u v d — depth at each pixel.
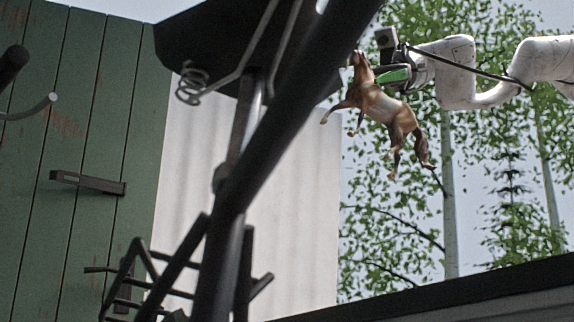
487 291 0.771
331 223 2.766
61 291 1.957
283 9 0.640
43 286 1.947
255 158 0.492
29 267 1.951
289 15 0.648
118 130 2.157
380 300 0.929
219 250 0.541
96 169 2.097
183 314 0.720
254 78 0.667
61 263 1.981
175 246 2.441
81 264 1.997
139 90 2.220
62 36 2.197
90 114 2.155
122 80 2.213
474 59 1.362
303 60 0.401
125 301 0.908
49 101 0.996
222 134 2.659
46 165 2.055
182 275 2.423
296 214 2.693
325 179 2.800
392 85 1.322
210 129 2.641
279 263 2.598
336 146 2.881
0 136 2.040
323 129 2.864
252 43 0.652
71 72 2.169
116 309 1.984
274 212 2.657
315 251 2.684
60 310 1.941
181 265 0.573
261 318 2.512
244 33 0.686
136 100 2.206
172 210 2.479
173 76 2.627
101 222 2.052
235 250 0.547
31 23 2.179
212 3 0.679
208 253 0.542
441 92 1.375
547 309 0.722
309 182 2.767
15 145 2.045
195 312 0.510
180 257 0.571
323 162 2.816
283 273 2.602
